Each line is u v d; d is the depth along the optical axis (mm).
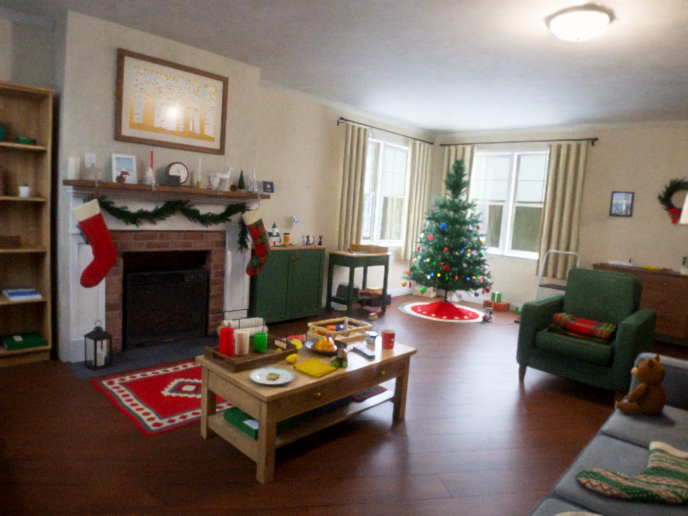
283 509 1786
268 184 4612
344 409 2456
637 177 4987
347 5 2638
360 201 5545
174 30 3197
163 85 3402
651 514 1202
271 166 4682
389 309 5629
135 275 3499
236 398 2071
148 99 3334
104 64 3087
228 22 3004
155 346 3623
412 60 3548
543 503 1264
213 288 3955
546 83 3845
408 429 2541
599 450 1567
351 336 2793
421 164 6348
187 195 3501
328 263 5474
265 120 4555
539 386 3320
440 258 5518
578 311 3548
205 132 3709
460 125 6013
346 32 3063
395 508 1839
